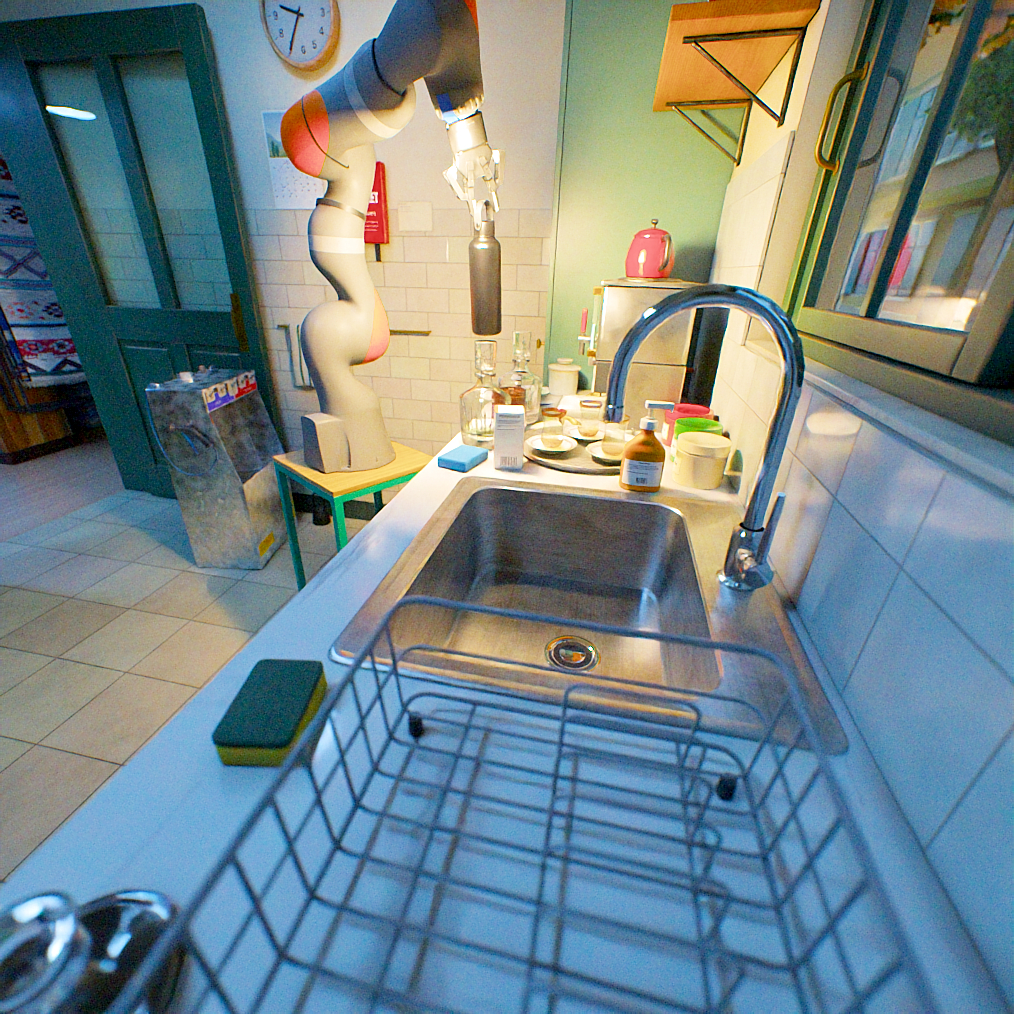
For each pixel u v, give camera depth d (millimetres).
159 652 1806
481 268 1095
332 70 1888
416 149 1942
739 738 439
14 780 1352
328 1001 276
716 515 844
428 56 830
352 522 2766
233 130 2056
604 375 1243
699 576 673
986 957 299
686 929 310
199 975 285
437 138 1910
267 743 389
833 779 267
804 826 370
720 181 1386
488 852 348
